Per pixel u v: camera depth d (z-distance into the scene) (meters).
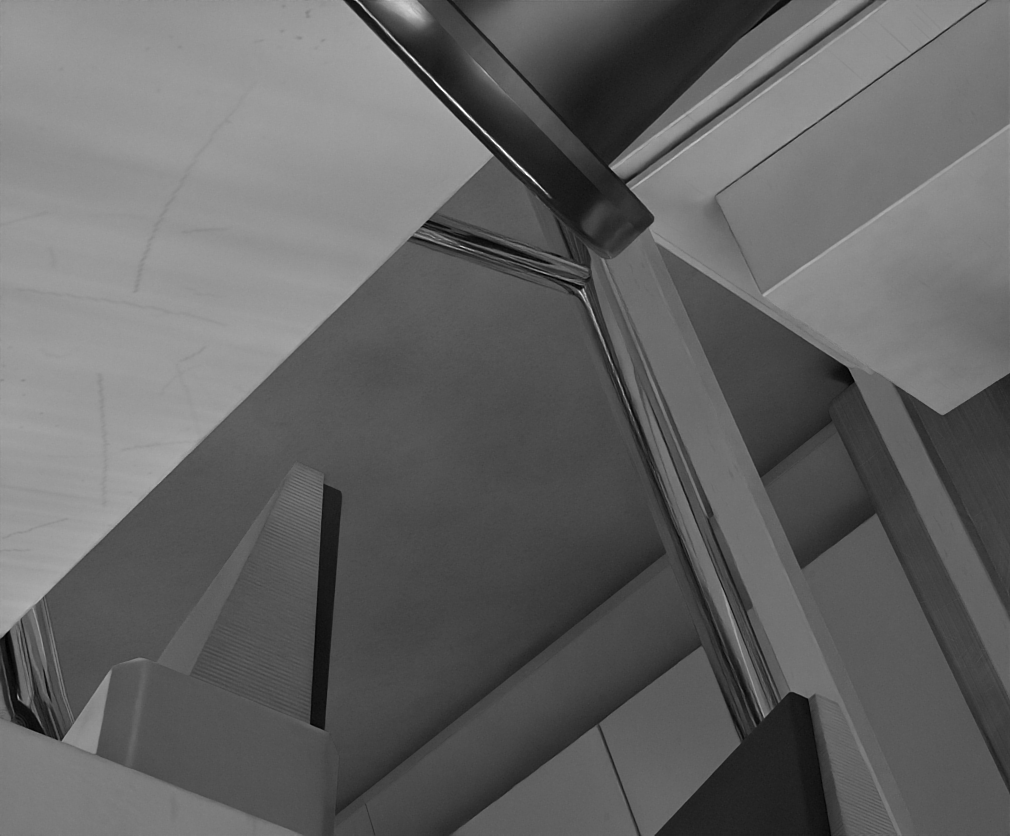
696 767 2.290
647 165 1.660
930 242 1.644
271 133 0.409
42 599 0.741
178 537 2.134
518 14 0.264
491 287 1.959
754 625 2.273
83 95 0.387
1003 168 1.595
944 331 1.754
